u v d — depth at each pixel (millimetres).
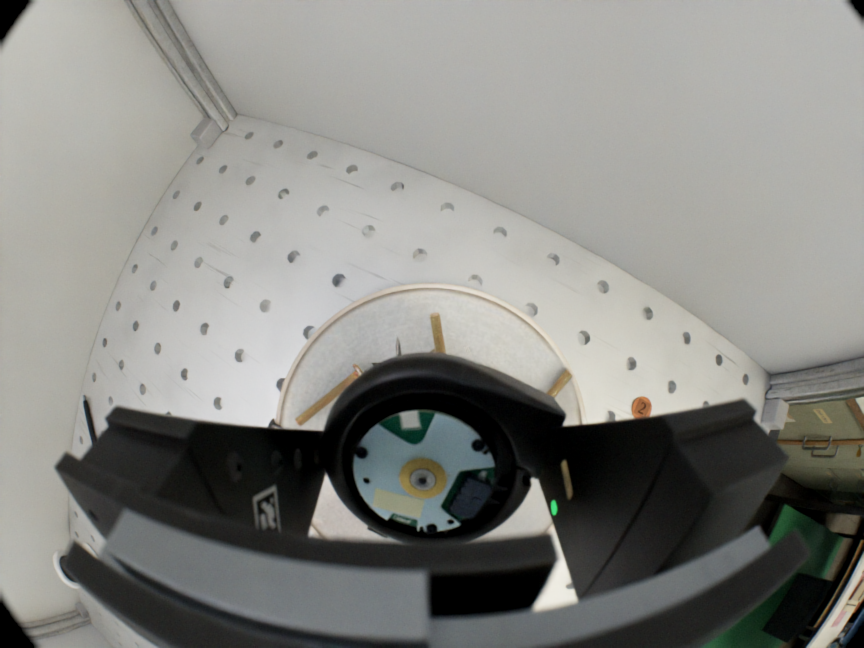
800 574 658
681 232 217
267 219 325
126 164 256
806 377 220
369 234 333
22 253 146
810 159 87
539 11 122
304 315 305
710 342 297
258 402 290
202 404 289
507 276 311
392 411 124
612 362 295
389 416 124
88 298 274
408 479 113
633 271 303
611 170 207
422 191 328
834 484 635
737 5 52
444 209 337
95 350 300
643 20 96
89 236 245
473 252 315
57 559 145
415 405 123
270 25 188
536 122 204
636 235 254
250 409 289
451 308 269
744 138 116
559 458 104
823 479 689
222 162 343
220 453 57
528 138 222
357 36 185
